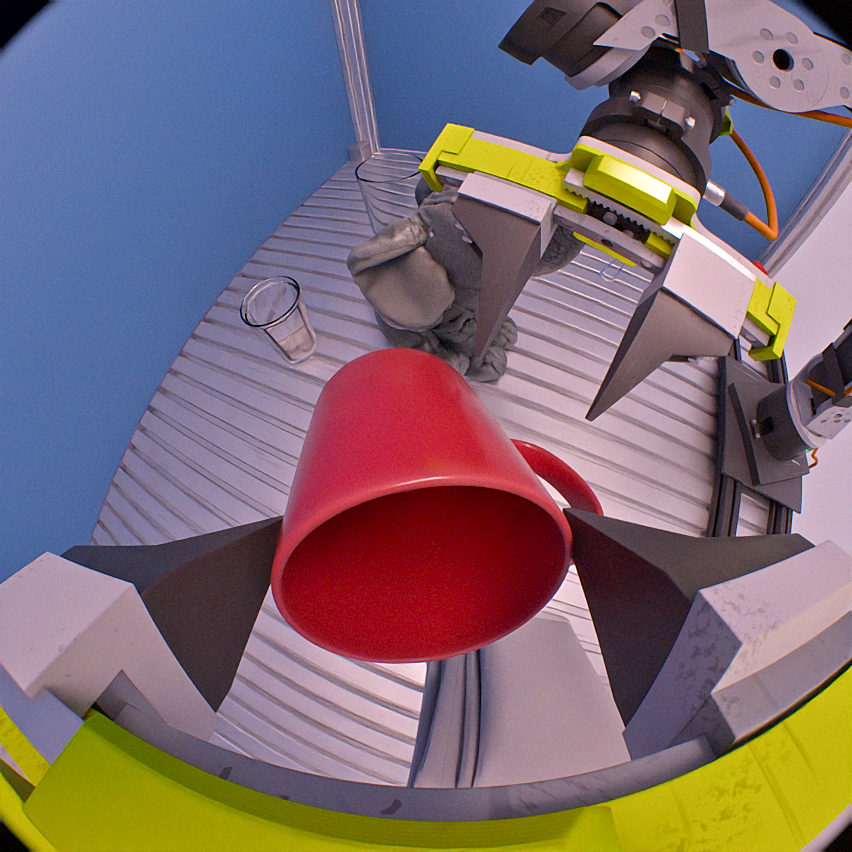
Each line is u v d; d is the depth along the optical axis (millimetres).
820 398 202
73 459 303
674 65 65
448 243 234
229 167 361
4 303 150
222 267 457
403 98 481
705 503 338
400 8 280
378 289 291
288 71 322
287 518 74
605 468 359
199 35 160
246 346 438
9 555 199
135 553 53
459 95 446
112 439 366
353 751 265
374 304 304
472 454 72
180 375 445
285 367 424
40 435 243
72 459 301
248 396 410
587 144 91
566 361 406
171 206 313
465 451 72
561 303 438
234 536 74
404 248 242
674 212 95
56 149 120
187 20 127
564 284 449
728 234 439
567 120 419
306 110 415
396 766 258
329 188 572
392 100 491
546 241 140
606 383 127
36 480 245
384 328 363
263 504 363
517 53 94
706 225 456
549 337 419
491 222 119
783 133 191
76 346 267
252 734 272
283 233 521
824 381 195
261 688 291
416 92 461
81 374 287
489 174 124
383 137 590
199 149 297
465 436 79
